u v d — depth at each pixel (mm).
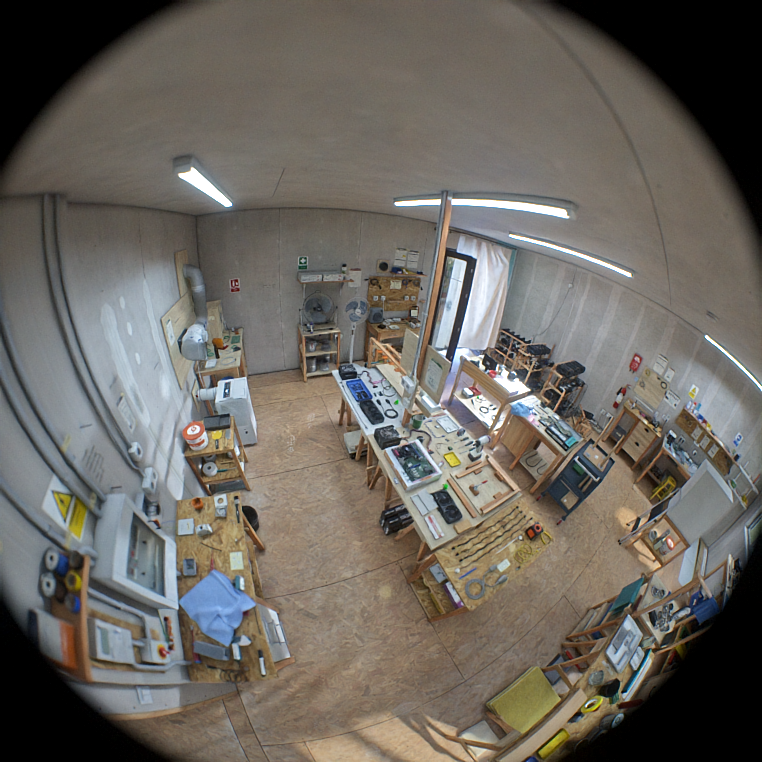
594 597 1171
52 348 374
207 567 928
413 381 1813
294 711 652
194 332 1991
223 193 1174
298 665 992
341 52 152
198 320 2272
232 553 1034
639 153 127
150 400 1292
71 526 317
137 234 1024
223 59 116
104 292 767
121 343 967
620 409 2993
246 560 1021
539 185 582
